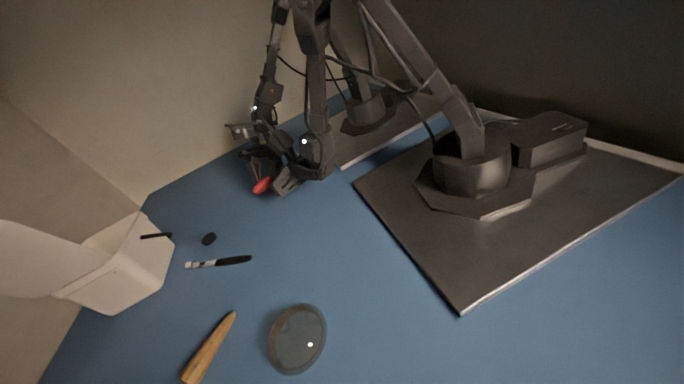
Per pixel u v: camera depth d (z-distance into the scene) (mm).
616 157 405
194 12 981
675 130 407
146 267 597
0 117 893
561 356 270
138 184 1250
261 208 726
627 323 270
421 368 308
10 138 889
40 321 719
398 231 459
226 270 581
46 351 699
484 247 376
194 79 1096
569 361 265
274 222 651
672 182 347
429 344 324
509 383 270
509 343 295
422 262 396
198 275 606
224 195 883
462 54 744
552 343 281
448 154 441
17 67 909
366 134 791
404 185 546
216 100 1165
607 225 345
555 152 428
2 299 670
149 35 975
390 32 329
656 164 391
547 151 424
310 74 388
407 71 323
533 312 308
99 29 924
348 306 404
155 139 1170
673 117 402
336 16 1140
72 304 812
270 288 492
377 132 774
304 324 409
